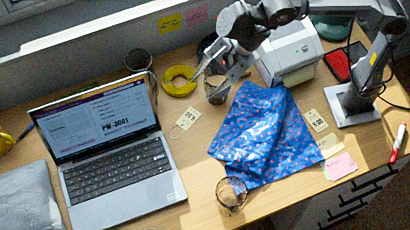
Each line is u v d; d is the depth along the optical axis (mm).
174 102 1379
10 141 1293
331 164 1275
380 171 1440
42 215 1179
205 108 1368
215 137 1318
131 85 1182
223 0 1434
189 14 1425
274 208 1221
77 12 1315
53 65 1373
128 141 1300
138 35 1414
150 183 1243
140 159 1276
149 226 1204
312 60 1338
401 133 1299
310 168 1273
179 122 1345
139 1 1330
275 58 1305
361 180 1432
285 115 1350
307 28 1335
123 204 1216
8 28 1292
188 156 1296
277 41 1313
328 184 1250
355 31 1495
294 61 1316
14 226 1161
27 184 1216
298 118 1344
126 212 1206
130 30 1381
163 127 1340
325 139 1313
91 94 1156
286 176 1263
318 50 1331
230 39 940
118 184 1243
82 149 1264
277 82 1358
